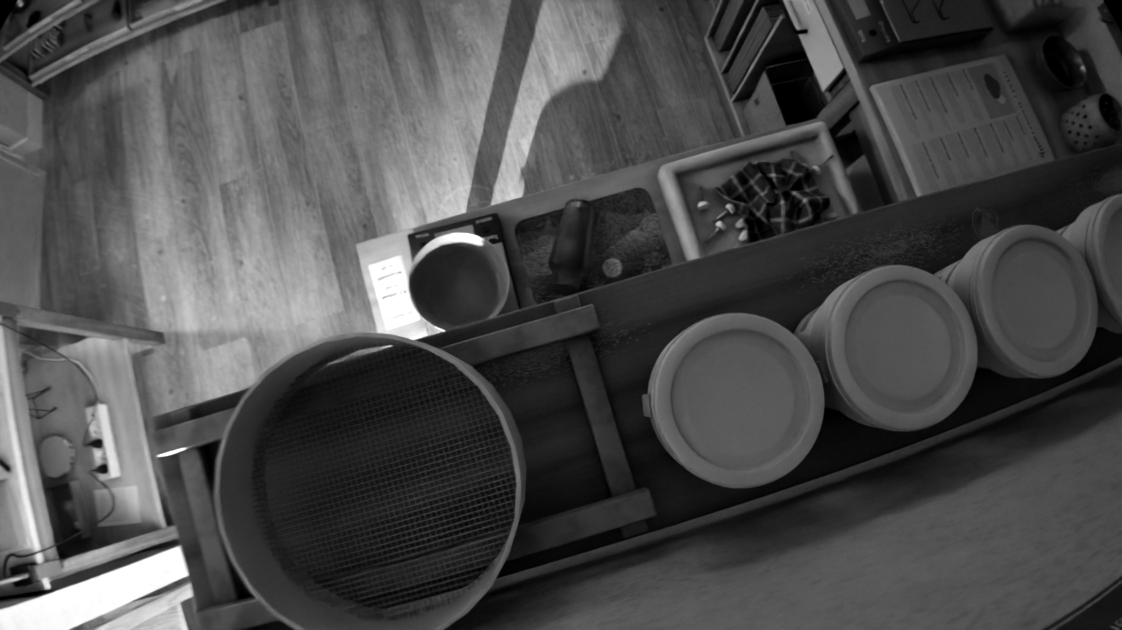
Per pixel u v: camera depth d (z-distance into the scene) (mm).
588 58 2098
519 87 2080
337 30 2106
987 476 334
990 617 191
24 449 1229
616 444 414
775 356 344
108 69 2090
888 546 290
